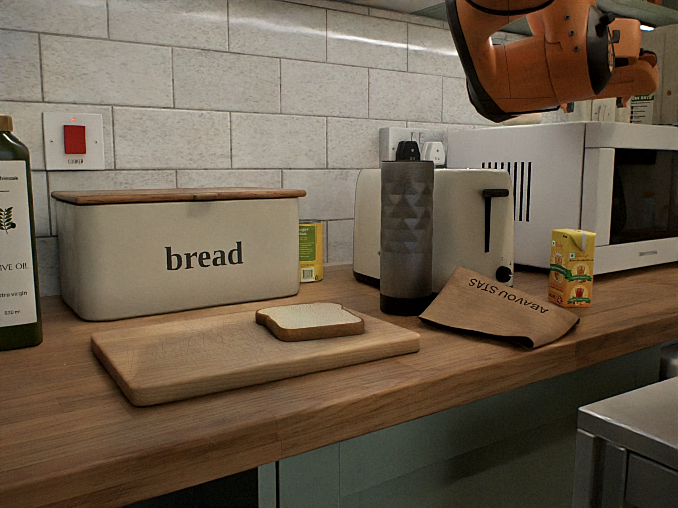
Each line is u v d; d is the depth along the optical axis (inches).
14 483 14.60
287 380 21.76
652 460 15.17
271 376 21.50
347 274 43.48
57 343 26.32
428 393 22.03
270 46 42.60
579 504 17.02
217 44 40.44
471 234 33.53
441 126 52.38
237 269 33.61
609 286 38.85
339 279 41.53
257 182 43.29
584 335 27.48
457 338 27.09
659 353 32.61
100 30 36.28
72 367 23.13
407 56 49.44
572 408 28.62
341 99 46.40
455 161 49.17
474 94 31.24
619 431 15.76
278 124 43.68
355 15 46.20
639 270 44.90
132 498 16.27
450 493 24.98
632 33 32.58
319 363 22.51
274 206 34.43
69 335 27.60
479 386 23.53
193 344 23.76
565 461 29.37
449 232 33.13
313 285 39.42
